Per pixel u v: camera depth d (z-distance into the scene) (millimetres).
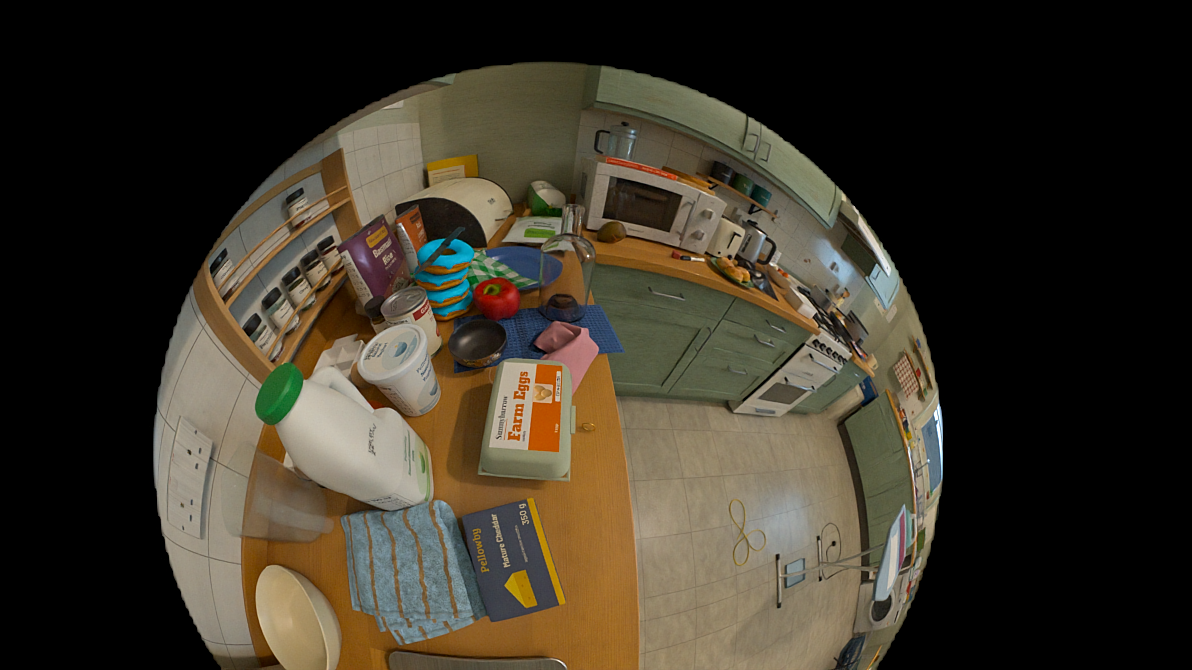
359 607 234
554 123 388
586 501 316
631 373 1182
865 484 1172
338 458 137
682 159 469
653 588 1080
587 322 437
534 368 302
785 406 1348
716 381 1206
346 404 146
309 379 128
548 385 293
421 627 235
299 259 240
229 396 171
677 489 1279
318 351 384
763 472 1352
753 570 1107
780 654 854
